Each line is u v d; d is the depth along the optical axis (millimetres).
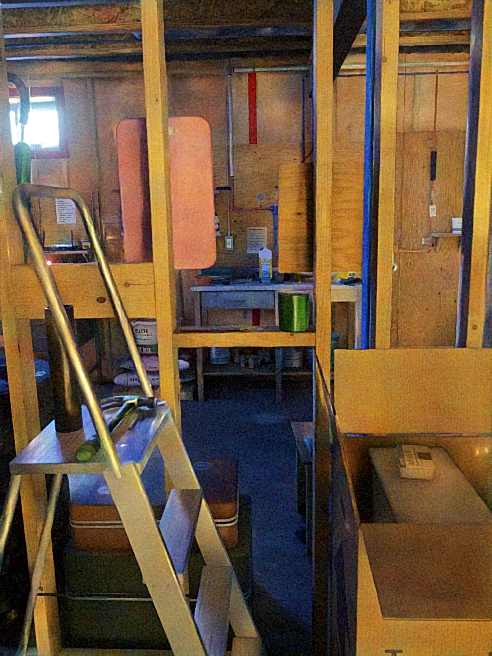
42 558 1501
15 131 4558
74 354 1019
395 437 1465
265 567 2227
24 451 1140
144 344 4286
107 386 4623
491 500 1487
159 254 1432
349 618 1174
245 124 4297
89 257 4525
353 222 1483
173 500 1390
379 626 1080
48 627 1667
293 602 2023
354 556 1100
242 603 1527
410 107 4234
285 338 1459
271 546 2366
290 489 2848
